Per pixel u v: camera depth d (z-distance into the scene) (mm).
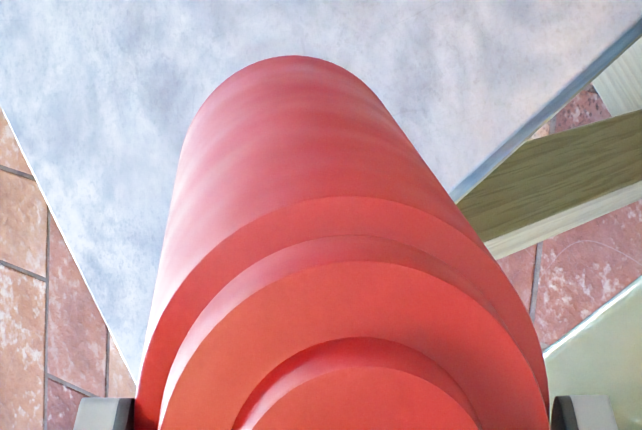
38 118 758
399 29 605
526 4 565
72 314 2083
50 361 2132
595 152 1056
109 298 743
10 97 770
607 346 487
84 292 2059
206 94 679
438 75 596
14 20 759
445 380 153
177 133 695
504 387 158
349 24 621
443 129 598
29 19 751
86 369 2082
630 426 486
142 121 709
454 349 157
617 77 1186
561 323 1573
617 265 1519
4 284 2174
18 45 760
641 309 477
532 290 1592
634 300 478
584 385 495
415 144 608
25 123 765
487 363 157
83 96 733
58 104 746
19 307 2159
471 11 581
